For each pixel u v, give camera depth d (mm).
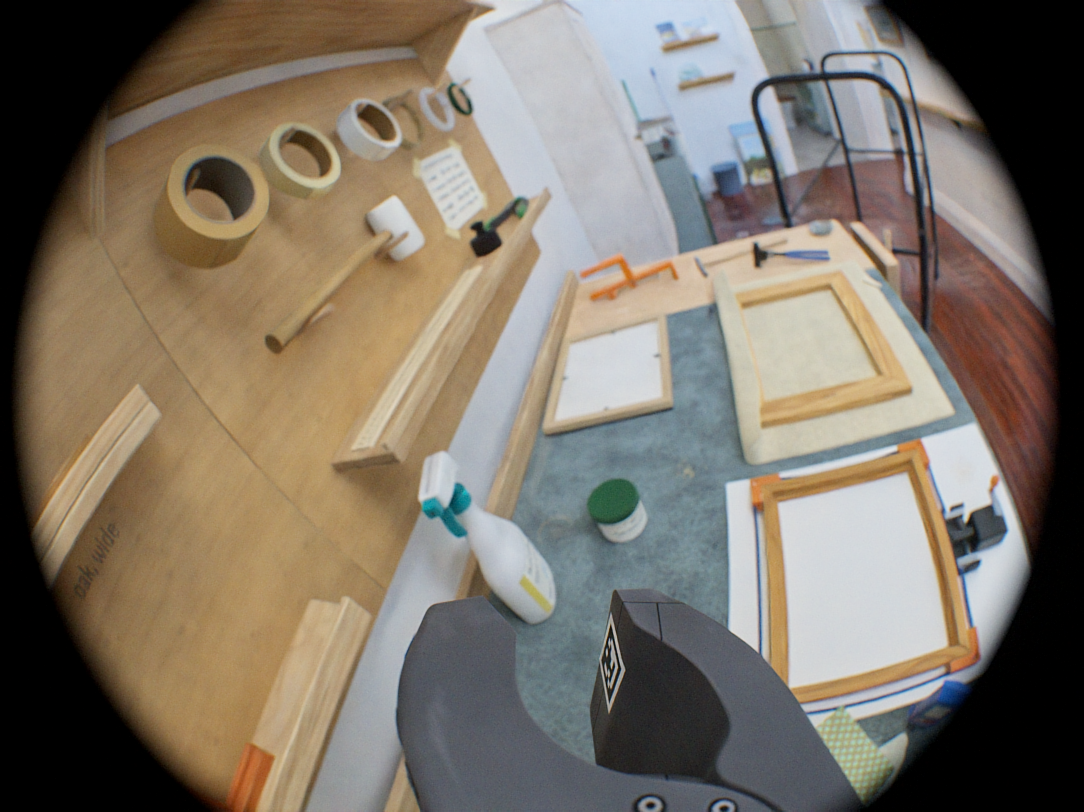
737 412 704
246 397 409
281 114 475
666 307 1066
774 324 847
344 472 513
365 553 511
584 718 458
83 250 240
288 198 488
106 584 225
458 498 503
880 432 554
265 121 450
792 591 461
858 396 600
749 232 3081
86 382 245
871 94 2858
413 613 578
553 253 1358
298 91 503
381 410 522
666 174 2078
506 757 62
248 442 402
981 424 1166
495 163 1071
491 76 1229
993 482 334
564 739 444
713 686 79
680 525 620
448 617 112
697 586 536
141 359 302
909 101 1791
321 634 377
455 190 868
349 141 535
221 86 393
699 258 1185
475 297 657
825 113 4018
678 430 760
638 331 1016
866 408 597
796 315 835
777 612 434
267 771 255
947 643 294
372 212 596
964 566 334
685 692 89
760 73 3141
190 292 358
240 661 322
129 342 291
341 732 406
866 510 481
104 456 211
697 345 908
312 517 456
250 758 256
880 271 873
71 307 232
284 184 422
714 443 703
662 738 95
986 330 1408
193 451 342
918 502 436
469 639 100
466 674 85
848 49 2637
